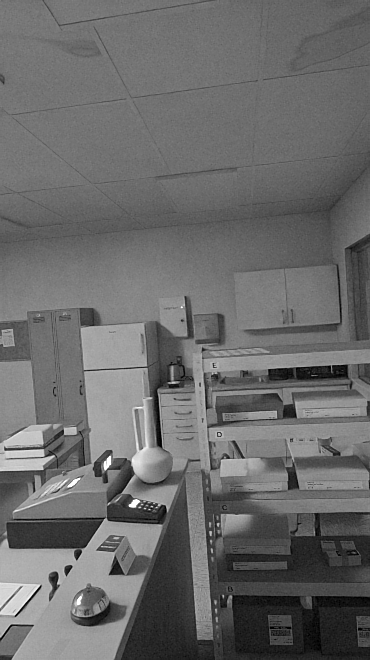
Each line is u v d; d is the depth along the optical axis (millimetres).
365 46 1834
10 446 3042
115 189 3598
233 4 1525
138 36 1661
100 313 5395
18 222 4496
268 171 3417
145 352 4618
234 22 1620
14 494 4516
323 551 2141
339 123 2602
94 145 2664
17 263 5503
